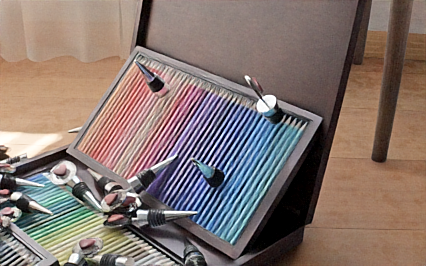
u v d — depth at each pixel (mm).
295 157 741
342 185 915
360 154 999
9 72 1302
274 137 773
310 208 775
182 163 820
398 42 883
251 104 819
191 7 898
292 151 749
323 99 758
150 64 947
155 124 876
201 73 877
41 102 1165
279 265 750
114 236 769
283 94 800
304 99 778
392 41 886
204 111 843
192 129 838
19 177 882
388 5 1356
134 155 868
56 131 1059
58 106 1149
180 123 853
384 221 832
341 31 731
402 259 757
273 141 767
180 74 906
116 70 1311
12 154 984
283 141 762
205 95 856
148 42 970
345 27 711
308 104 774
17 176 884
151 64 937
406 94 1219
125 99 930
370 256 764
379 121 948
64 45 1439
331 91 733
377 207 862
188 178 803
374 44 1393
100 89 1221
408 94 1220
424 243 786
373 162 976
